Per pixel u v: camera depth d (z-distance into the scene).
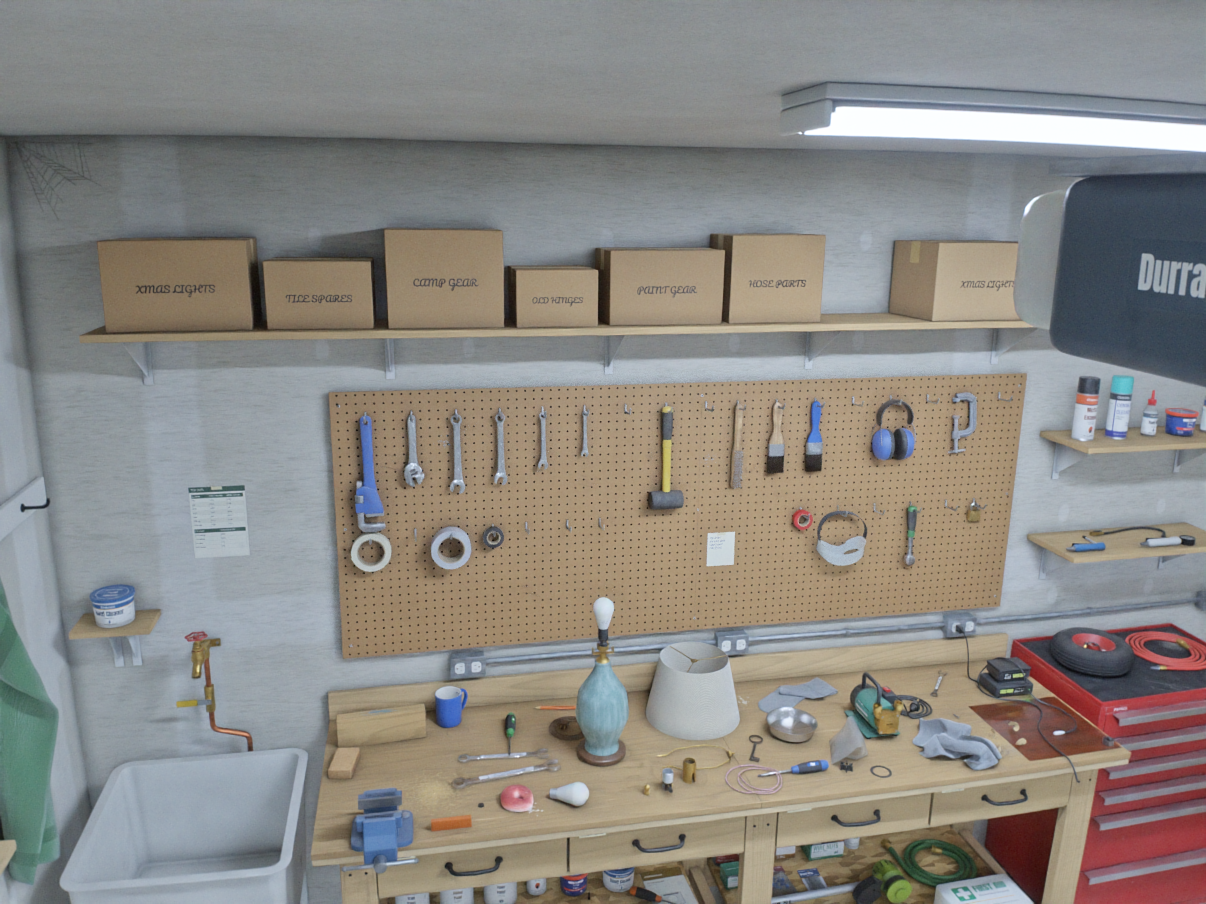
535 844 2.421
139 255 2.248
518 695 2.947
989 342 3.014
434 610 2.826
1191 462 3.280
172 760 2.713
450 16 0.899
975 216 2.905
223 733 2.812
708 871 3.211
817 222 2.810
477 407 2.709
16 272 2.402
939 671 3.172
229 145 2.450
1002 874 3.014
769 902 2.614
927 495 3.068
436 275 2.400
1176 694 2.909
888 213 2.847
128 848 2.648
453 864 2.388
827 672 3.151
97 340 2.245
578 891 3.022
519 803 2.421
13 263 2.383
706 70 1.229
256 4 0.845
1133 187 0.635
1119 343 0.652
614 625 2.955
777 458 2.903
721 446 2.887
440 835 2.328
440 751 2.687
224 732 2.756
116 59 1.151
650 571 2.937
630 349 2.786
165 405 2.566
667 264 2.517
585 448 2.781
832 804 2.519
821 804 2.512
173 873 2.713
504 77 1.312
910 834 3.339
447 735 2.768
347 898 2.354
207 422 2.598
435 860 2.375
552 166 2.622
